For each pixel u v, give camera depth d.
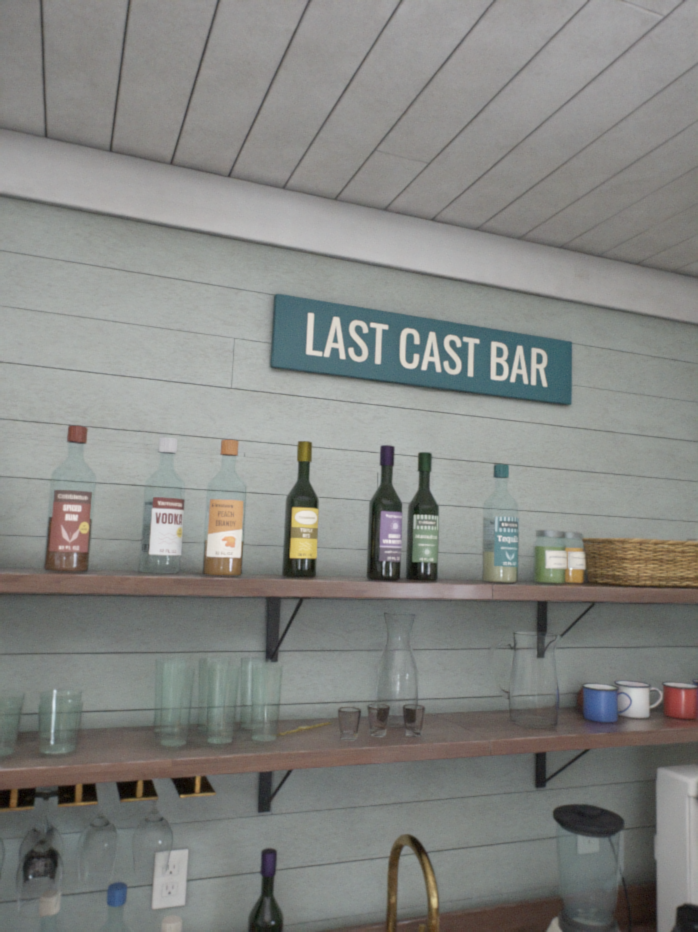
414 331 1.917
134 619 1.626
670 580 1.882
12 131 1.611
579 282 2.124
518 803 1.920
